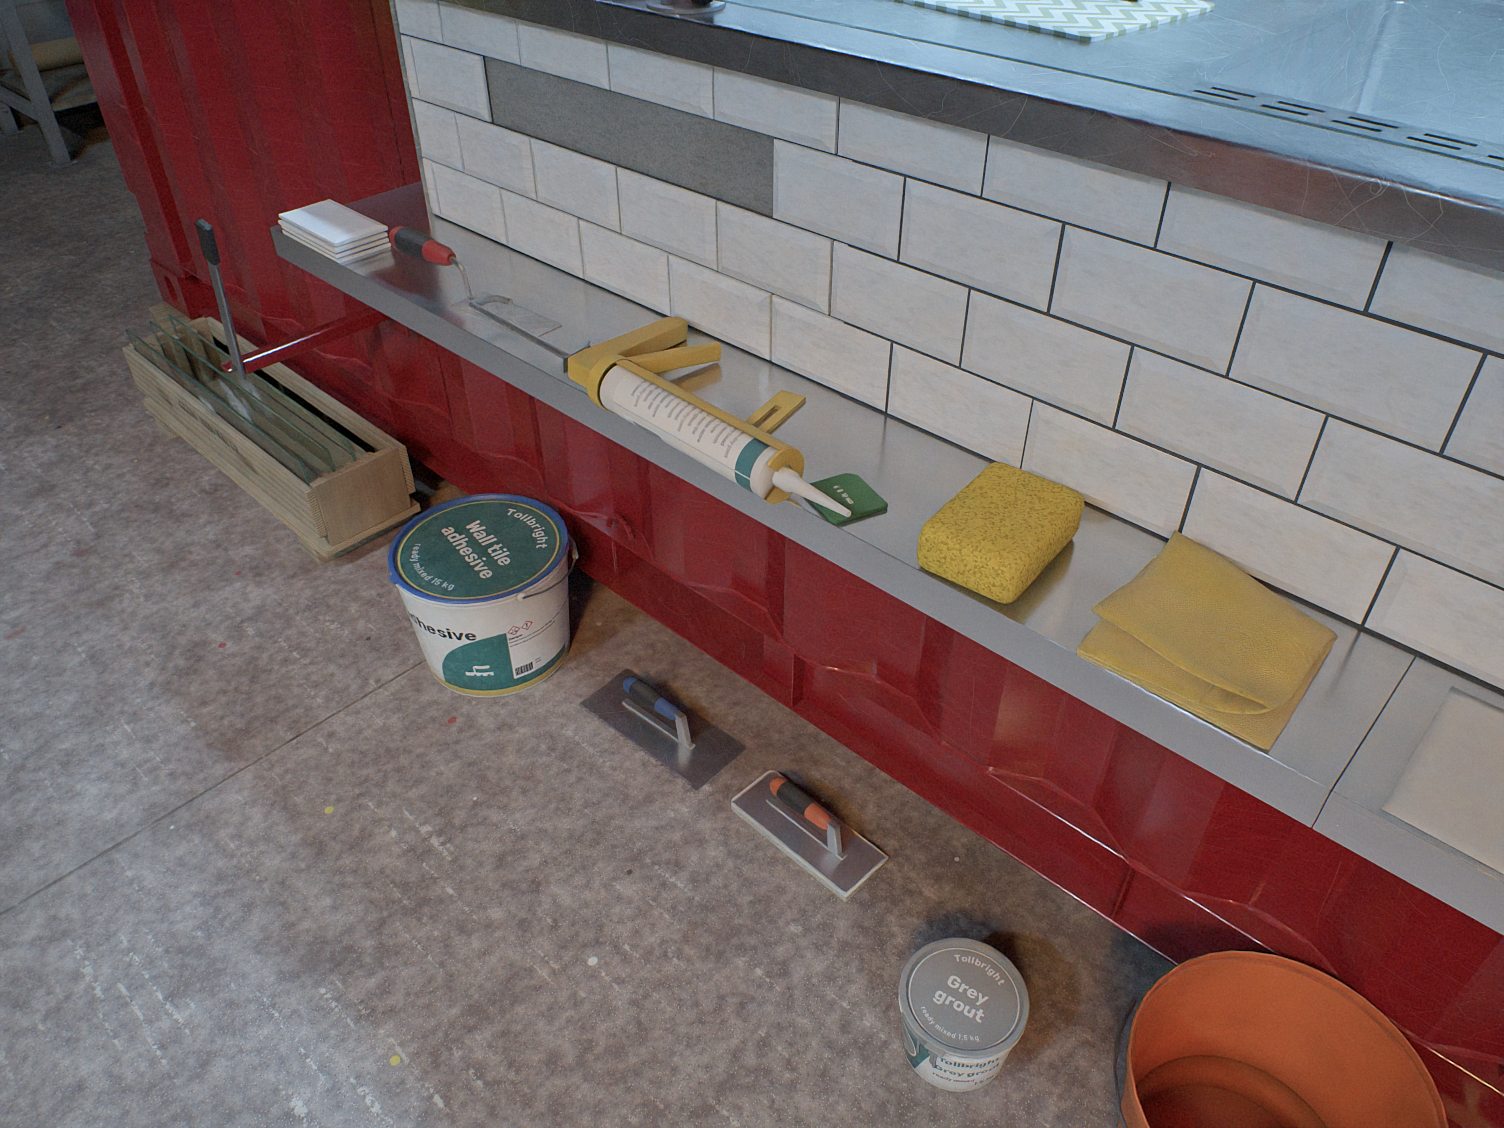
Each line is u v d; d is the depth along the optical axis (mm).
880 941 1475
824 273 1028
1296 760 713
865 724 1616
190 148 2378
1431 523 737
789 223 1037
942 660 1377
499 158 1303
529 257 1365
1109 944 1469
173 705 1824
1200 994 1201
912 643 1444
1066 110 763
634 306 1252
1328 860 1131
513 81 1231
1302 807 715
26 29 4315
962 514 855
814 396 1089
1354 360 723
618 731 1778
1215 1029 1237
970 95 810
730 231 1086
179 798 1667
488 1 1149
